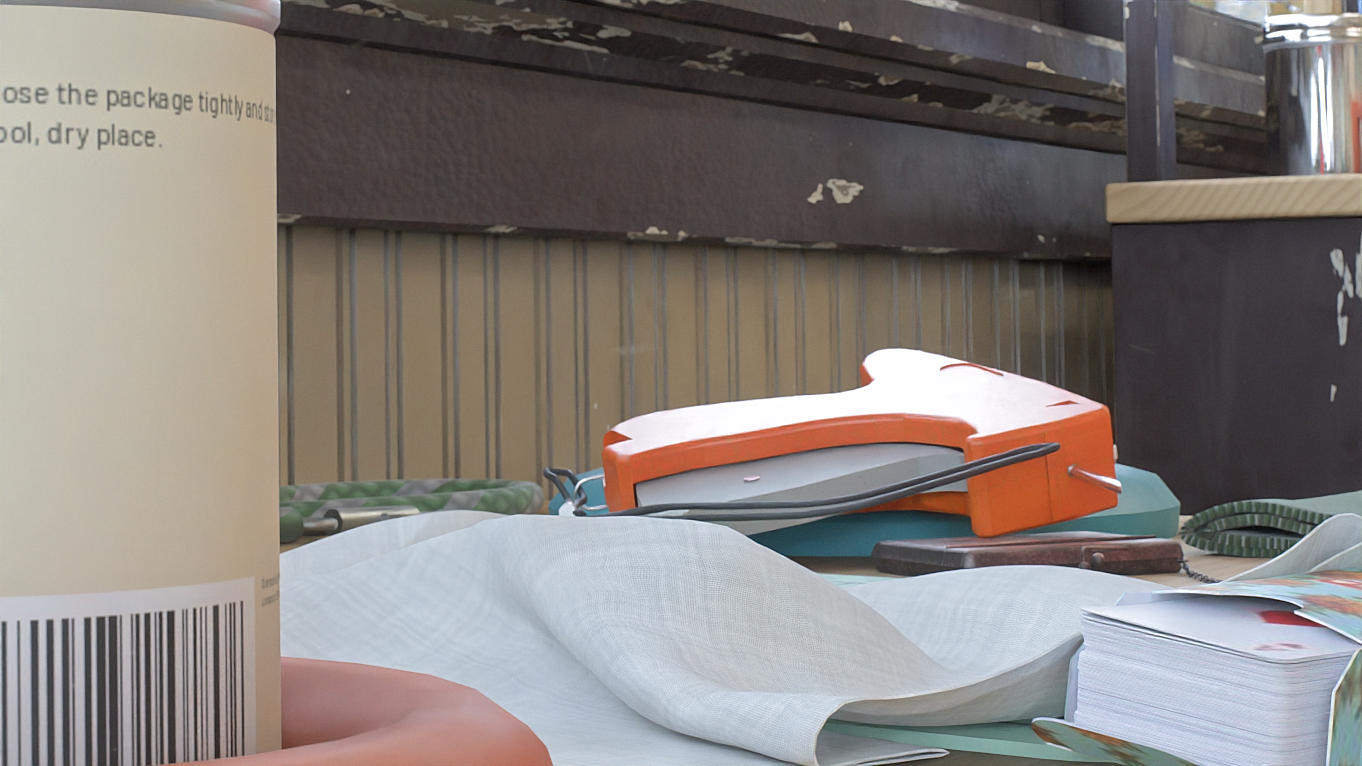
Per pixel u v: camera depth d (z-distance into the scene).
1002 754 0.455
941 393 0.847
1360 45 1.812
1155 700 0.423
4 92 0.298
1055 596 0.536
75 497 0.299
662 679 0.467
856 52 1.552
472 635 0.536
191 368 0.309
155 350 0.306
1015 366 1.875
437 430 1.271
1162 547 0.783
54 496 0.298
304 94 1.159
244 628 0.316
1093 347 2.002
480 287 1.307
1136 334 1.804
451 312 1.285
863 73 1.580
